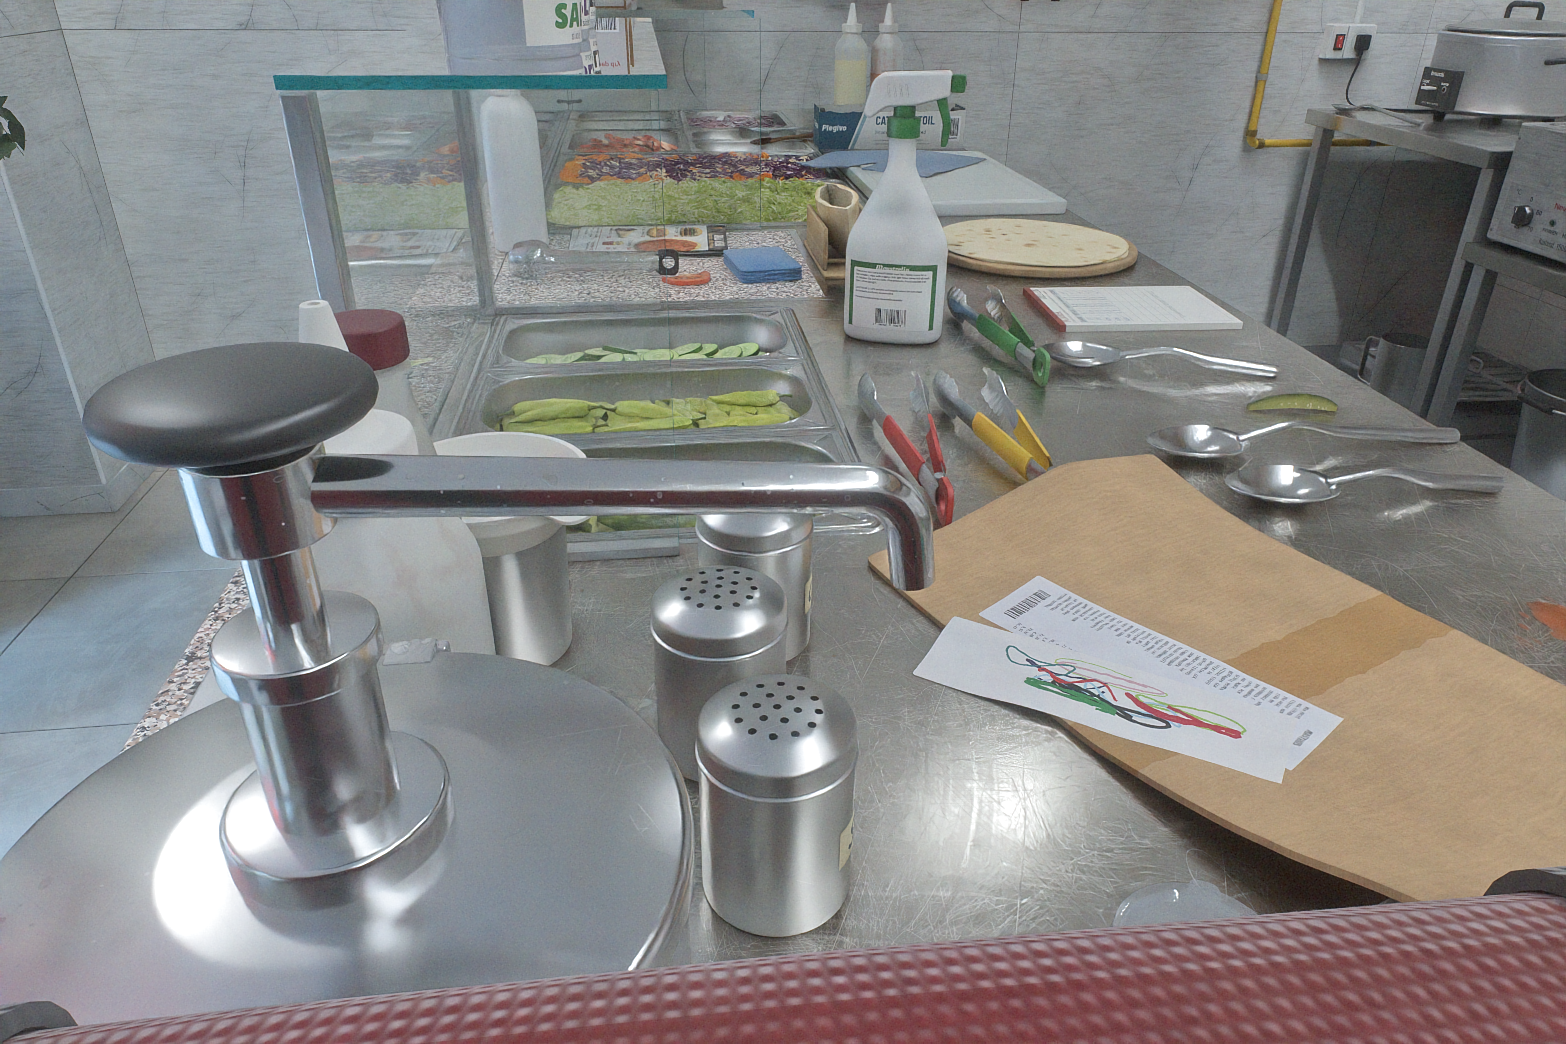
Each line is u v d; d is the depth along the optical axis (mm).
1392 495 820
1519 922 79
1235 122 3036
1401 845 472
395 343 424
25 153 2375
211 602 2306
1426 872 444
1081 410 967
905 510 214
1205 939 77
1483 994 73
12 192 2319
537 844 236
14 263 2379
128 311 2804
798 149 2241
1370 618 658
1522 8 2995
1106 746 546
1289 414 964
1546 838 492
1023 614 658
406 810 230
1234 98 3004
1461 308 2485
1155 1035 69
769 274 1329
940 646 630
